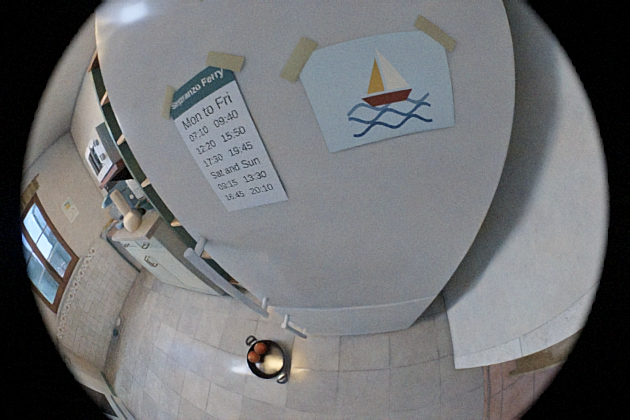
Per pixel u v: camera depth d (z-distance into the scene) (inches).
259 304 48.27
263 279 16.38
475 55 3.46
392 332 33.68
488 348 13.06
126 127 6.50
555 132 4.40
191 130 6.99
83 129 26.35
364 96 5.77
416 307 20.52
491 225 18.24
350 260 12.74
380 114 6.15
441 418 11.90
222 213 10.65
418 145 6.77
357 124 6.55
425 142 6.62
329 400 24.26
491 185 7.29
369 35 4.19
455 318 27.16
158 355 33.85
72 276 23.87
